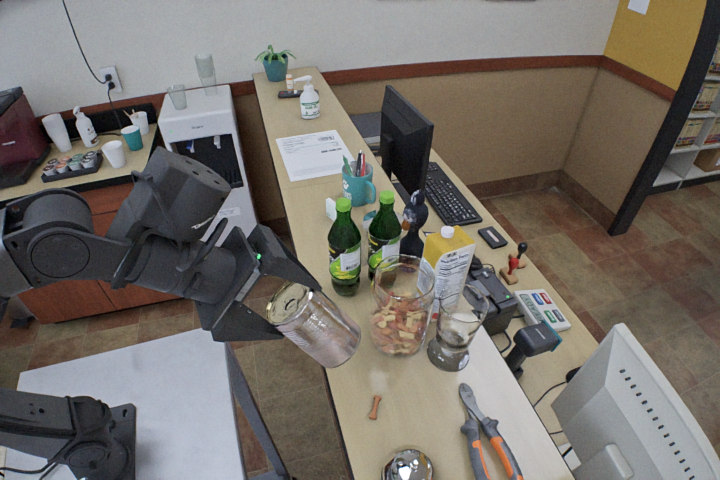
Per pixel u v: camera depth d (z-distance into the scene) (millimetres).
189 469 517
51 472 498
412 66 1999
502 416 598
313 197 1043
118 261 311
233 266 400
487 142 2499
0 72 1449
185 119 1530
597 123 2441
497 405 612
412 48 1946
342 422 596
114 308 1947
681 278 2217
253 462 1511
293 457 1528
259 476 1292
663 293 2132
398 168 1341
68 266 286
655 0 1798
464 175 2639
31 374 618
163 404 589
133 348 665
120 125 1650
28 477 487
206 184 323
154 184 300
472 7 1874
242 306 475
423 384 643
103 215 1581
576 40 2149
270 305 491
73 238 276
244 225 1970
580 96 2443
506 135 2502
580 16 2046
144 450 534
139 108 1737
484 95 2252
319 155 1210
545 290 1192
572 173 2767
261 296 2161
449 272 632
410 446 535
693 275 2232
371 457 557
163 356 654
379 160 1784
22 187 1424
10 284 268
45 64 1504
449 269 626
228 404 592
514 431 579
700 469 435
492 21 1951
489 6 1891
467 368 663
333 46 1836
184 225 332
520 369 940
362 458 556
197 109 1570
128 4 1466
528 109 2406
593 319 2013
